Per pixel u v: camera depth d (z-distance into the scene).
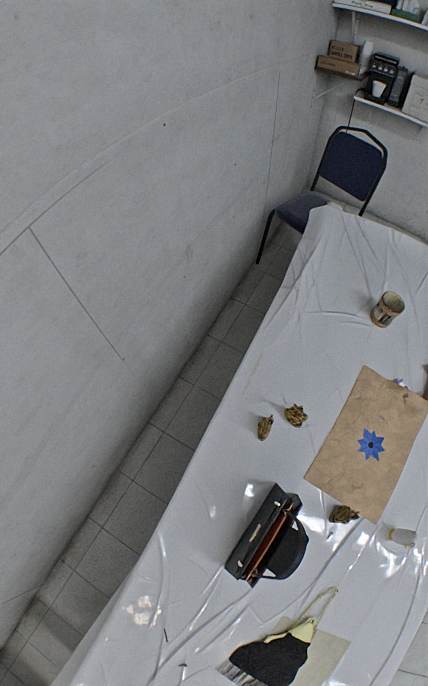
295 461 0.683
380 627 0.464
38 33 0.224
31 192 0.389
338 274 0.929
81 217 0.517
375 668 0.407
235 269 1.606
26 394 0.600
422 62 0.961
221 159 0.866
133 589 0.550
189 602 0.544
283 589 0.546
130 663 0.465
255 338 0.852
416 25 0.698
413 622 0.445
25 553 0.850
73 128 0.384
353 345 0.812
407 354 0.787
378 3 0.709
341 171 1.361
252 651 0.469
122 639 0.493
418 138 1.393
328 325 0.845
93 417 0.940
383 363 0.781
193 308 1.316
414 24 0.699
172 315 1.148
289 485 0.659
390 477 0.638
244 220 1.354
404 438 0.679
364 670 0.411
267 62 0.737
